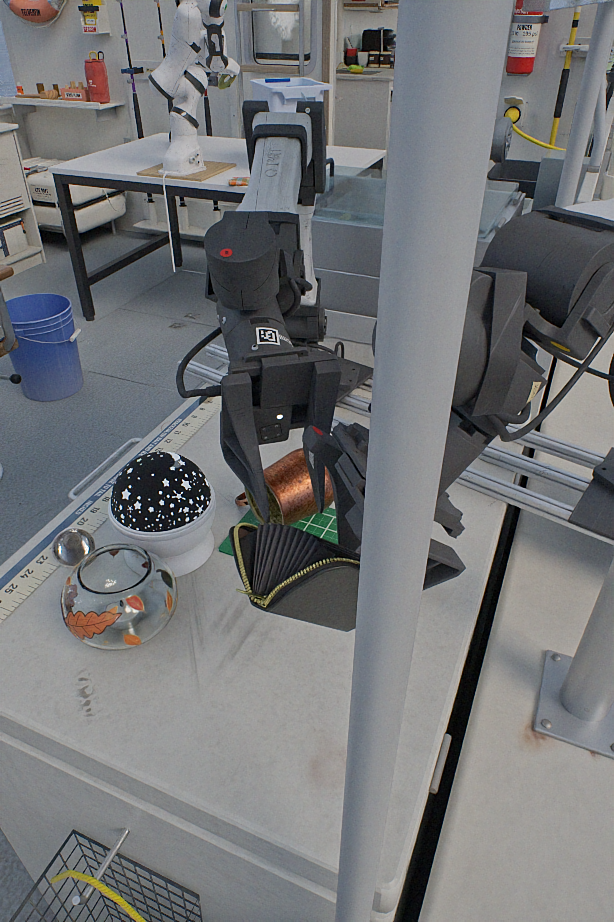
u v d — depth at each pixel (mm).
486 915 532
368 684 272
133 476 712
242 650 676
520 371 381
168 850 645
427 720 611
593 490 851
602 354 1359
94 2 3737
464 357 334
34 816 778
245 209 627
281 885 574
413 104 145
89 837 733
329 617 483
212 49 2725
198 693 635
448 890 547
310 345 1042
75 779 639
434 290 167
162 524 705
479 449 409
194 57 2539
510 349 347
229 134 3945
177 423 1029
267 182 647
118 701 627
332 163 1279
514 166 2023
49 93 4060
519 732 665
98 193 4160
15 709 620
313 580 427
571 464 1043
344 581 440
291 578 433
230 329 556
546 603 806
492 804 606
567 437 1106
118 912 826
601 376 686
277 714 616
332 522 834
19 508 2146
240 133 3914
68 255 4204
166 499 702
